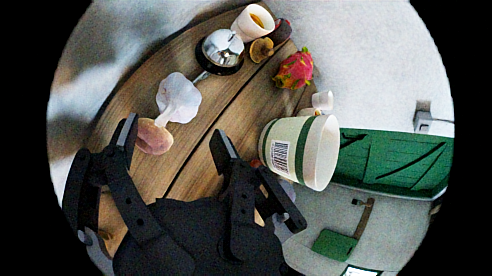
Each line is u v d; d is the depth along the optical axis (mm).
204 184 190
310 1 189
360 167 750
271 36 209
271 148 222
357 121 417
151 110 136
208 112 189
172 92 114
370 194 782
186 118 137
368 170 671
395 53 134
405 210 360
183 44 150
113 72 78
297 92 336
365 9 112
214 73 174
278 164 213
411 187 377
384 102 267
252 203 60
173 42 140
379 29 126
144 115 131
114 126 102
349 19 169
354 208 823
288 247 956
